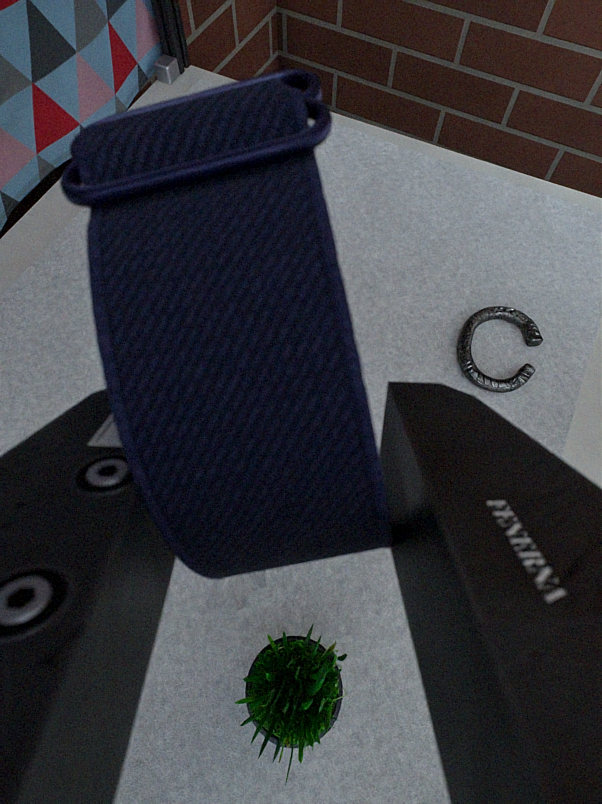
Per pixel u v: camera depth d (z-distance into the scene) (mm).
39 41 424
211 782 285
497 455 76
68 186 70
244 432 65
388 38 813
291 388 64
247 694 260
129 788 284
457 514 65
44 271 439
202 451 66
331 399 64
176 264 66
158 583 78
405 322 419
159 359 65
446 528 62
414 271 443
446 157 510
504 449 78
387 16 789
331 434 65
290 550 80
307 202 66
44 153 481
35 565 56
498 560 58
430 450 77
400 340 412
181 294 65
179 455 66
